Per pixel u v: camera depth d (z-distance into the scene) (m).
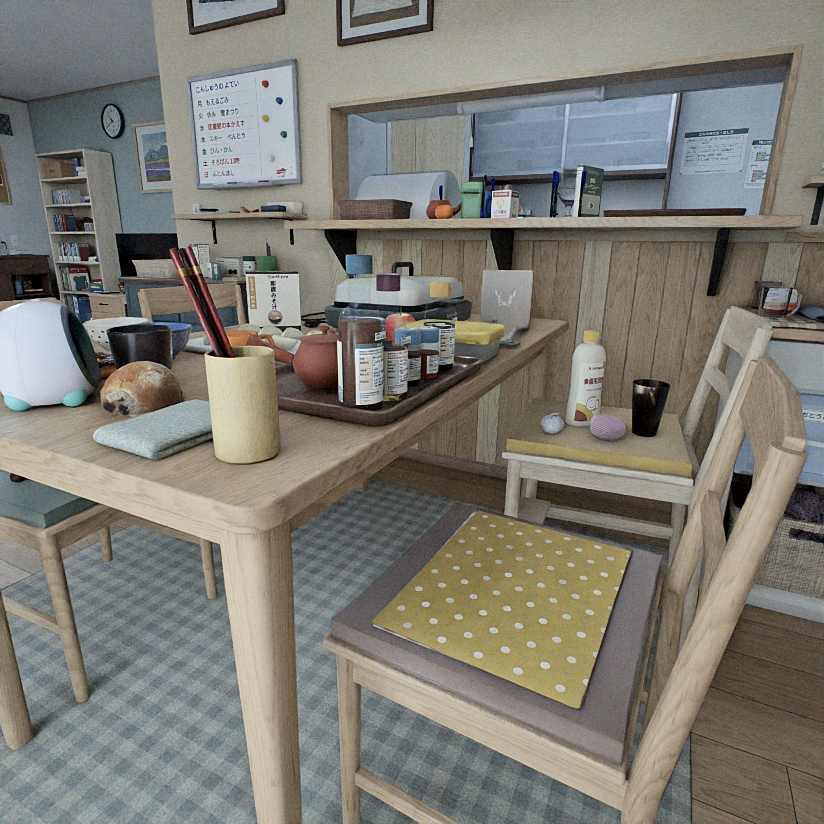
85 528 1.069
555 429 1.204
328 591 1.482
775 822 0.896
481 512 0.990
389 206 1.969
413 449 2.388
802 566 1.358
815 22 1.440
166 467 0.532
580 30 1.691
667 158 3.458
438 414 0.776
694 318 1.752
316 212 2.303
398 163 4.159
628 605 0.746
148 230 5.402
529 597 0.750
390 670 0.668
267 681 0.573
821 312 1.363
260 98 2.268
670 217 1.500
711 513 0.718
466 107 2.154
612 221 1.569
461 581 0.785
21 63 4.519
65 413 0.697
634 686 0.615
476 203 1.832
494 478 2.227
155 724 1.064
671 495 1.092
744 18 1.504
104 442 0.573
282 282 1.330
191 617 1.372
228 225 2.540
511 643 0.663
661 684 0.669
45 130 5.716
